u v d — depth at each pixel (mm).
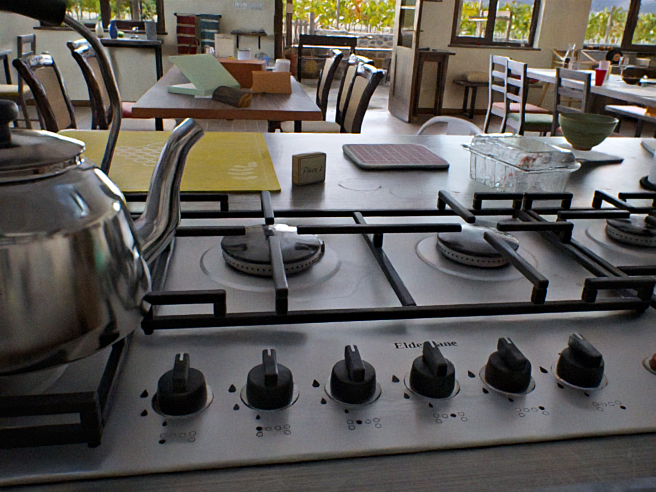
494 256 649
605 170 1169
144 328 492
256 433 389
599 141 1246
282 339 501
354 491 354
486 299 591
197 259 650
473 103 7253
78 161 396
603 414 426
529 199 828
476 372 468
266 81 3144
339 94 3944
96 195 389
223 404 415
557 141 1431
